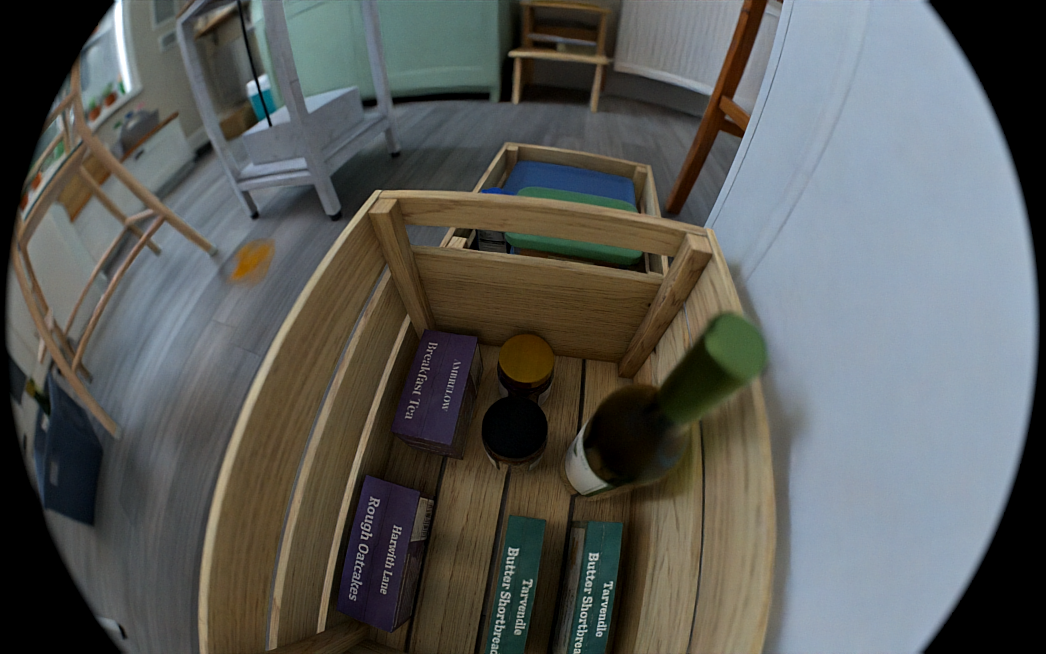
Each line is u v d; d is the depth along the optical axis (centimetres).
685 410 13.6
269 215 68.3
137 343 42.0
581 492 28.9
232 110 130.0
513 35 103.9
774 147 18.1
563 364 43.7
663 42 95.6
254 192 78.0
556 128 95.0
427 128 95.5
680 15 81.4
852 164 10.4
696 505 19.3
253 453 14.1
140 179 75.0
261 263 56.9
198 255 60.6
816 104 11.7
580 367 43.5
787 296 18.3
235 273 55.3
